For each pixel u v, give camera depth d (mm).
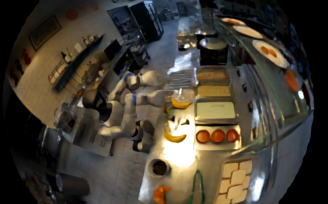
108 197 1121
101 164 1582
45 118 872
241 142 437
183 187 421
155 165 538
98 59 1806
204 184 391
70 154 1984
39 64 666
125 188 1207
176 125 662
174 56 2757
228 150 450
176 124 666
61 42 994
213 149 527
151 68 2753
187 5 5083
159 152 594
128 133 499
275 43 835
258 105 492
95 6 1378
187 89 797
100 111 561
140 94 485
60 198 451
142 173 1316
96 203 1024
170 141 613
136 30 3025
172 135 603
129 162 1481
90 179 1412
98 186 1290
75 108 1333
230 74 730
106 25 1966
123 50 1937
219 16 2268
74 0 709
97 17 1605
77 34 1283
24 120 1010
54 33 742
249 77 609
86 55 1646
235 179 304
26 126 1027
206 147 552
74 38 1250
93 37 1549
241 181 278
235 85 657
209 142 562
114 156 1619
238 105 568
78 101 1418
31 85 571
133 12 2855
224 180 343
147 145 924
